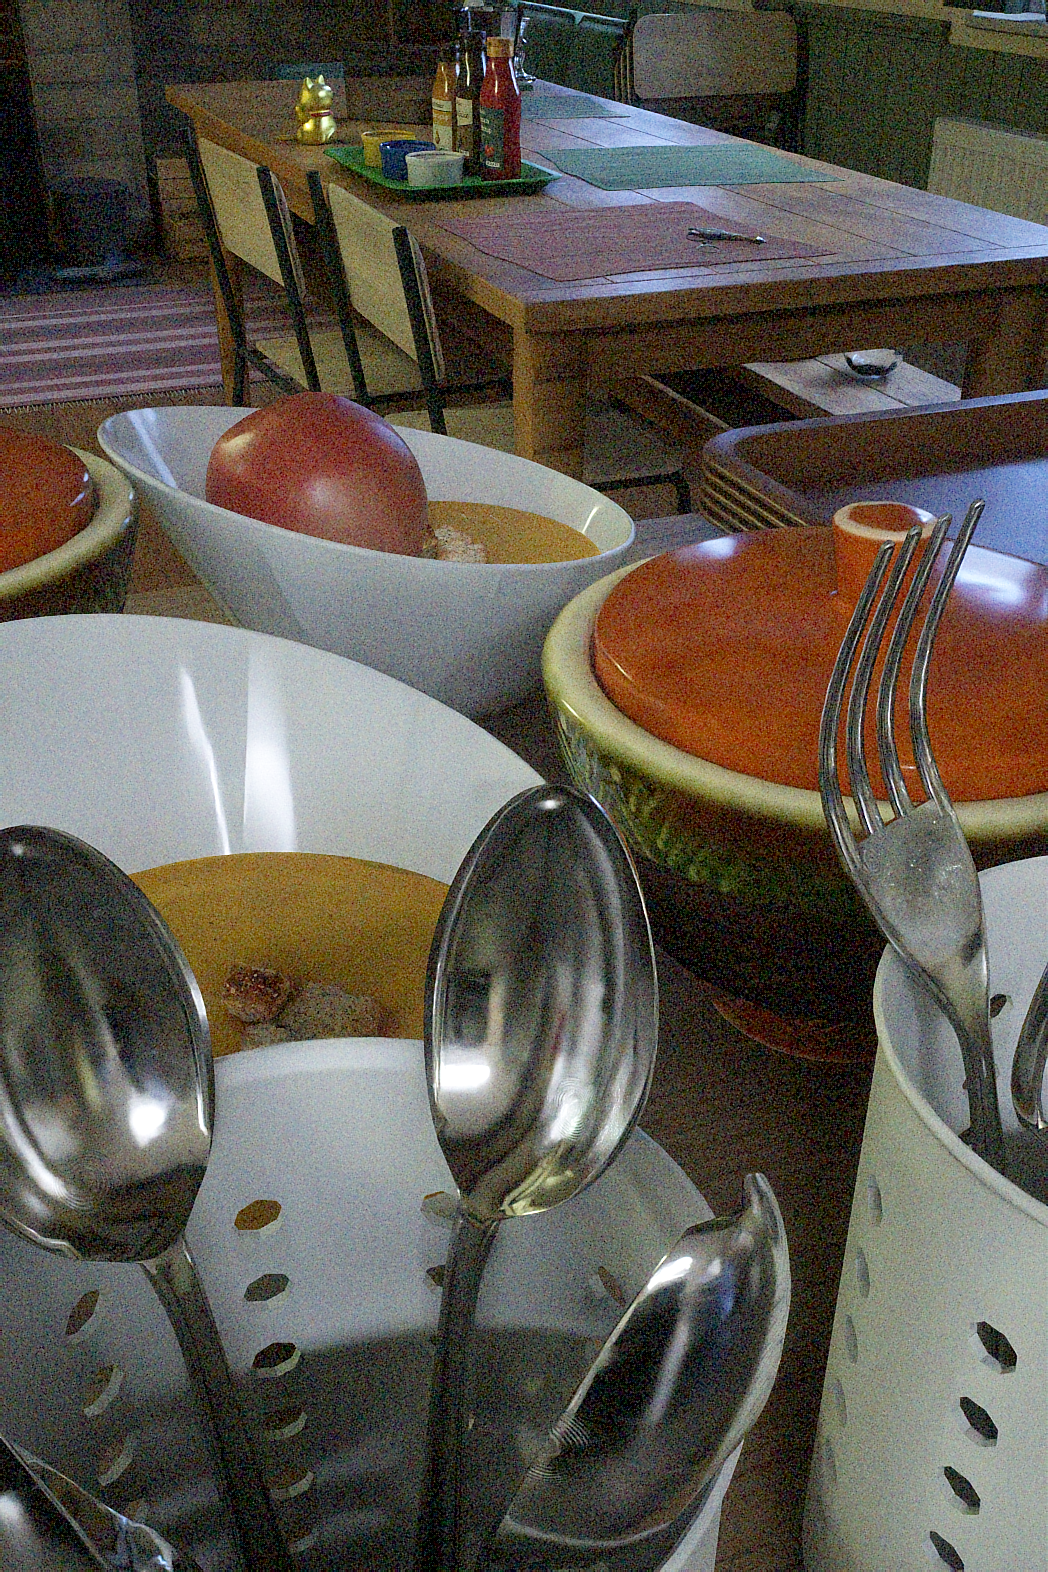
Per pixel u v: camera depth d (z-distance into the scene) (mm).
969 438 778
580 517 641
